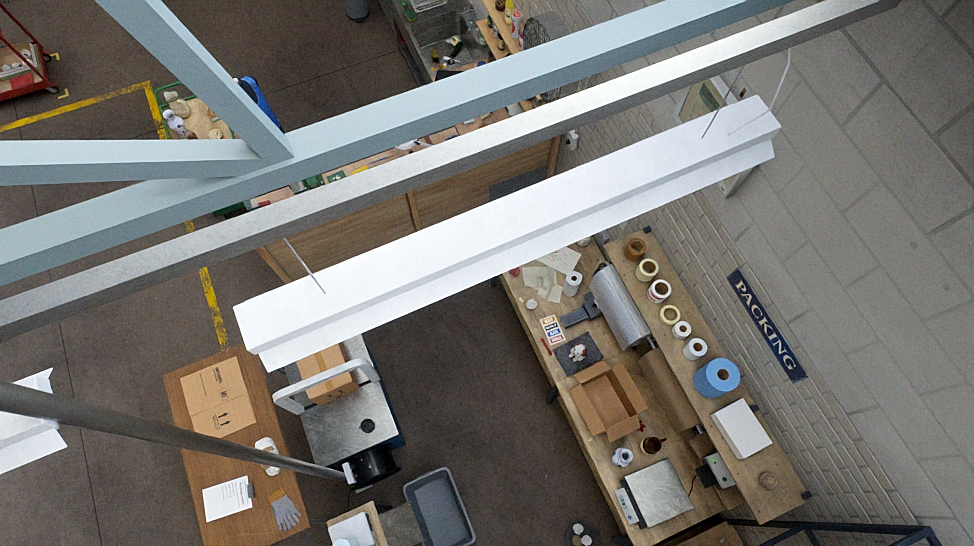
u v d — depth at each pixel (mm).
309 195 1112
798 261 2444
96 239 916
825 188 2154
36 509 4647
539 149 4503
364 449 4080
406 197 4319
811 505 3104
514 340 5142
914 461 2273
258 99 4774
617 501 3849
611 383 4097
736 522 3906
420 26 5289
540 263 4443
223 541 3830
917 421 2177
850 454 2628
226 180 933
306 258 4503
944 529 2269
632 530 3788
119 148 823
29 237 896
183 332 5155
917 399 2136
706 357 3269
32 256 892
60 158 780
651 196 1622
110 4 623
